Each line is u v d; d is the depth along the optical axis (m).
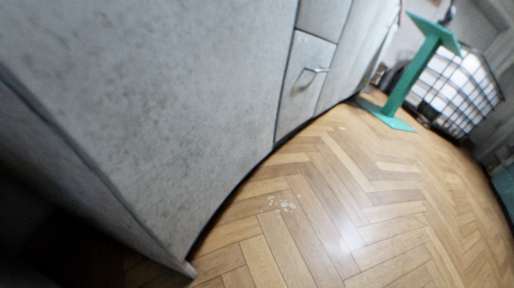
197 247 0.348
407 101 1.572
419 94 1.358
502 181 1.739
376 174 0.692
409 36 0.995
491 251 0.990
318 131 0.670
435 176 0.981
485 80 0.831
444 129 1.749
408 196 0.728
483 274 0.815
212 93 0.109
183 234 0.216
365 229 0.553
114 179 0.066
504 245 1.233
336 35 0.199
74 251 0.170
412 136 1.179
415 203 0.731
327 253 0.475
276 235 0.436
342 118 0.820
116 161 0.059
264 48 0.110
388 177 0.721
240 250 0.389
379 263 0.531
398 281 0.538
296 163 0.543
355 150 0.709
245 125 0.219
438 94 1.176
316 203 0.515
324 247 0.477
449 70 0.884
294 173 0.524
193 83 0.078
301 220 0.476
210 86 0.099
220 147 0.198
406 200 0.708
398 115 1.379
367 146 0.769
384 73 1.672
